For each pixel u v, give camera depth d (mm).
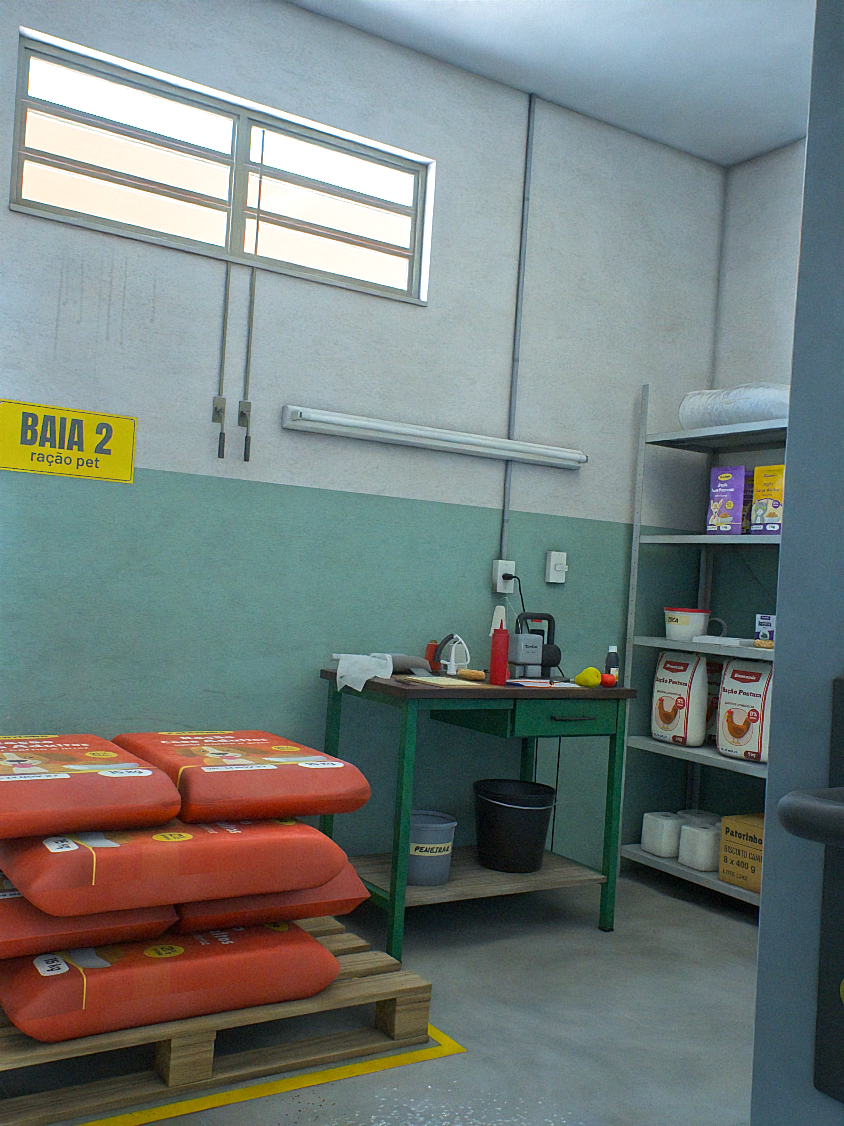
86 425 3173
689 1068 2566
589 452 4217
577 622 4201
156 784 2410
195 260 3345
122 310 3227
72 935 2282
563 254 4127
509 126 3978
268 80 3465
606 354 4254
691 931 3613
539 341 4074
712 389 4572
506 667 3385
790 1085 462
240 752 2785
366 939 3314
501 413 3985
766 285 4365
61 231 3129
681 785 4522
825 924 447
